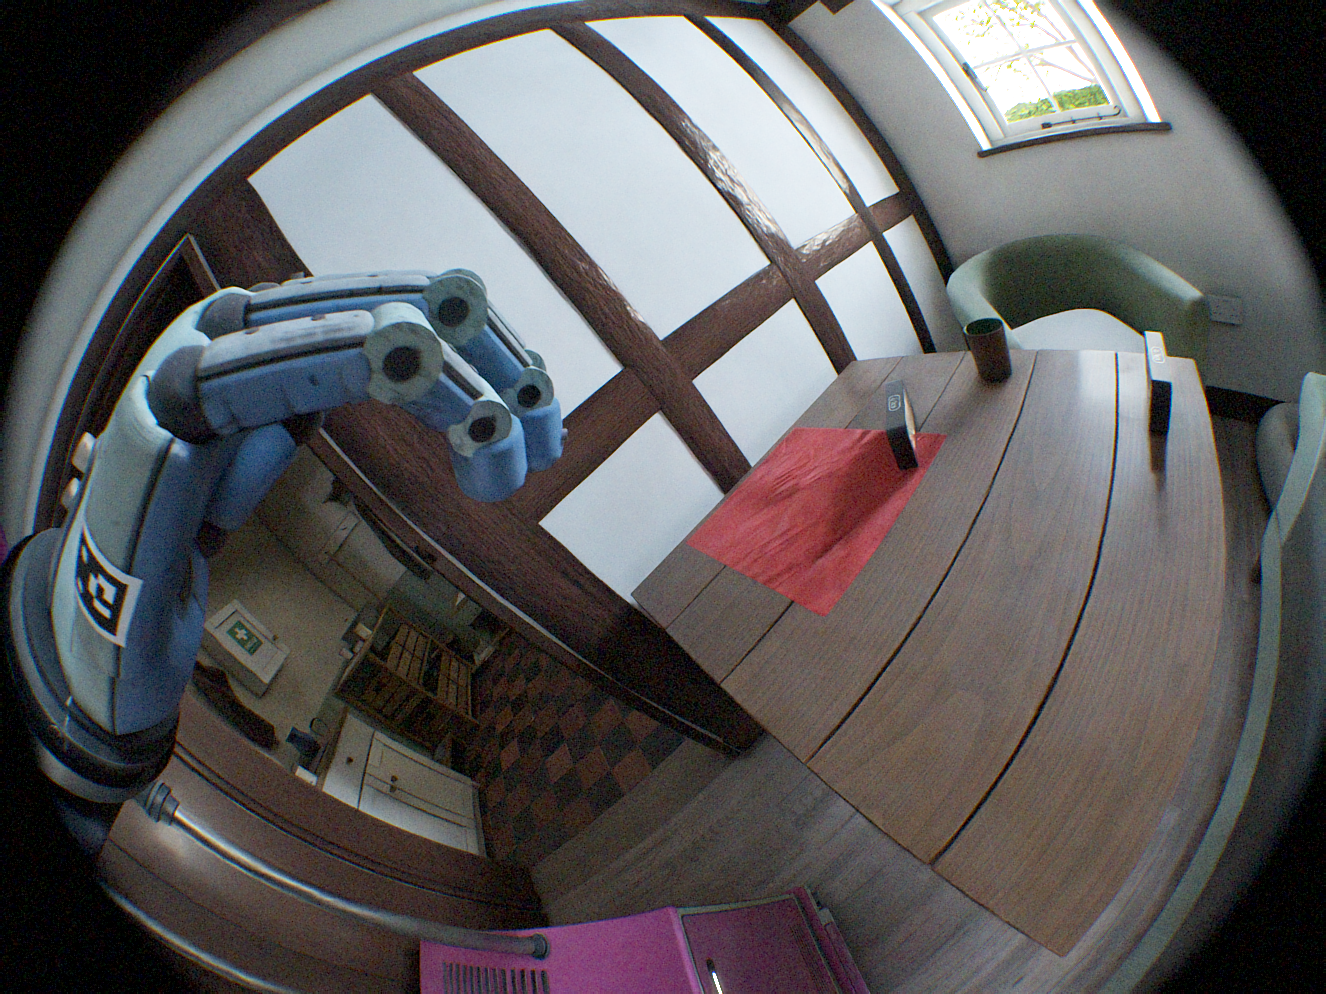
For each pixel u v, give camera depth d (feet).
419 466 1.706
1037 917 0.246
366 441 1.540
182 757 0.840
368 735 3.969
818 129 2.256
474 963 0.949
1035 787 0.501
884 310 3.031
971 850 0.498
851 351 2.889
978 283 2.589
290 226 0.944
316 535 6.990
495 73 1.104
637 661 2.571
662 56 1.482
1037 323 2.288
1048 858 0.345
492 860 3.117
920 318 3.311
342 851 1.694
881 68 1.724
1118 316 1.732
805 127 2.178
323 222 1.055
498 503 1.947
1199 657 0.302
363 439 1.529
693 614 1.811
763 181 2.181
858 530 1.532
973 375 1.681
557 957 0.931
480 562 1.962
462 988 0.780
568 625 2.281
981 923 0.995
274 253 0.945
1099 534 0.755
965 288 2.465
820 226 2.504
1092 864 0.245
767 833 2.595
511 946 0.889
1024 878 0.350
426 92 0.962
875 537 1.445
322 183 0.938
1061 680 0.628
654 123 1.707
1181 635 0.382
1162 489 0.603
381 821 2.423
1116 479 0.780
